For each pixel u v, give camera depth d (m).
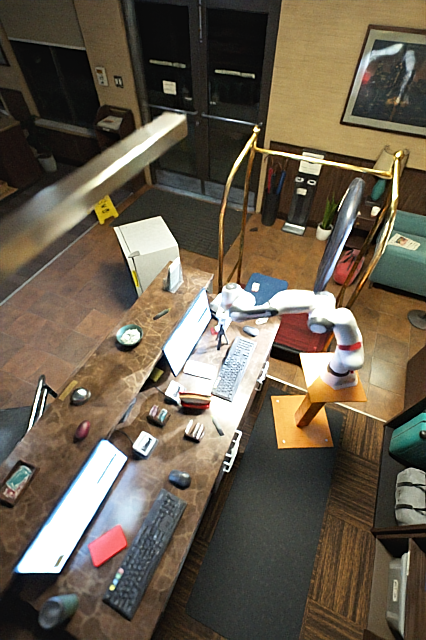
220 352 1.904
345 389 1.813
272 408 2.610
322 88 3.022
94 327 3.111
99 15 3.339
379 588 1.822
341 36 2.694
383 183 3.317
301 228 4.163
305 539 2.054
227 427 1.619
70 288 3.438
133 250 2.553
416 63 2.622
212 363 1.855
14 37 4.000
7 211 4.332
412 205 3.477
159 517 1.350
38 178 4.810
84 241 3.949
